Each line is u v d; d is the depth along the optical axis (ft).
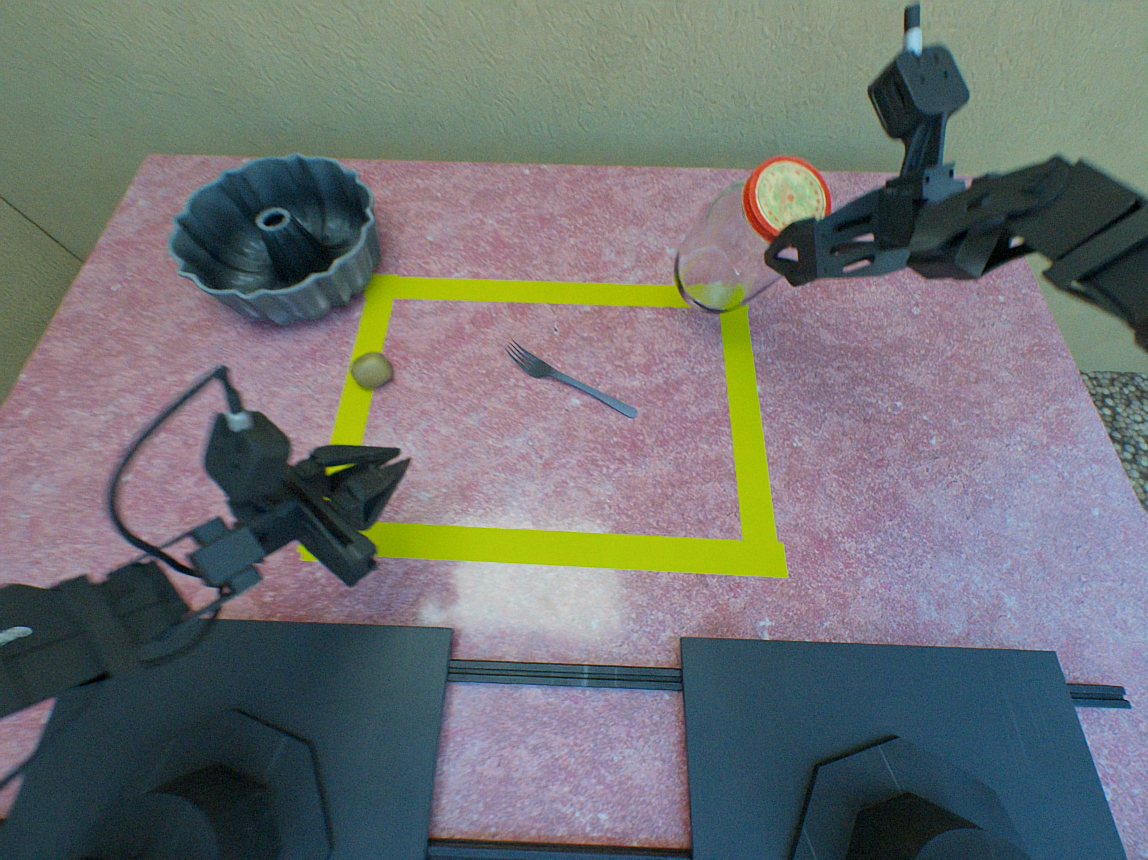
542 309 2.242
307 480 1.292
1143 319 0.721
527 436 1.977
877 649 1.572
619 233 2.438
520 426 1.996
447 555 1.779
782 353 2.144
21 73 2.726
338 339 2.172
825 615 1.696
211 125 2.950
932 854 1.144
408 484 1.892
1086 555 1.782
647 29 2.371
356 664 1.552
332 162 2.198
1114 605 1.710
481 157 3.048
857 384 2.079
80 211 3.632
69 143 3.114
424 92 2.703
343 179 2.224
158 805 1.181
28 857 1.351
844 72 2.498
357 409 2.026
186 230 2.066
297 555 1.779
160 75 2.696
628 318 2.221
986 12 2.238
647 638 1.665
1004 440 1.972
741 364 2.119
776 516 1.841
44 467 1.920
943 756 1.451
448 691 1.598
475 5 2.320
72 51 2.606
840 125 2.746
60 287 3.957
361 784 1.421
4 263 3.566
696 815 1.392
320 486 1.350
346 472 1.435
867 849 1.273
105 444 1.961
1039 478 1.905
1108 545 1.797
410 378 2.089
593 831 1.446
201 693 1.518
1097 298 0.778
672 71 2.537
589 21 2.354
